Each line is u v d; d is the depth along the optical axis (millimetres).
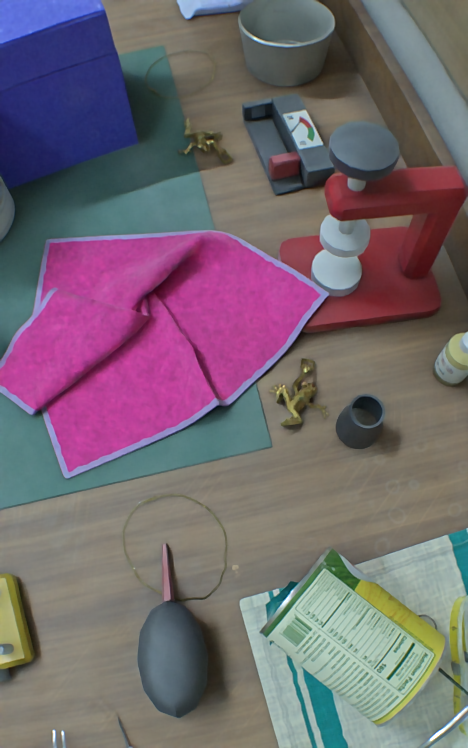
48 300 478
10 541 439
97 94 463
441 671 390
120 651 416
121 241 502
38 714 404
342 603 348
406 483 443
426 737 392
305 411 460
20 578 431
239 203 515
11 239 511
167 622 383
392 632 342
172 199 516
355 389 464
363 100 549
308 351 473
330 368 469
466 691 378
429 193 363
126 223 510
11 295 494
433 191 363
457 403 458
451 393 461
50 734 400
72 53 413
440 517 435
